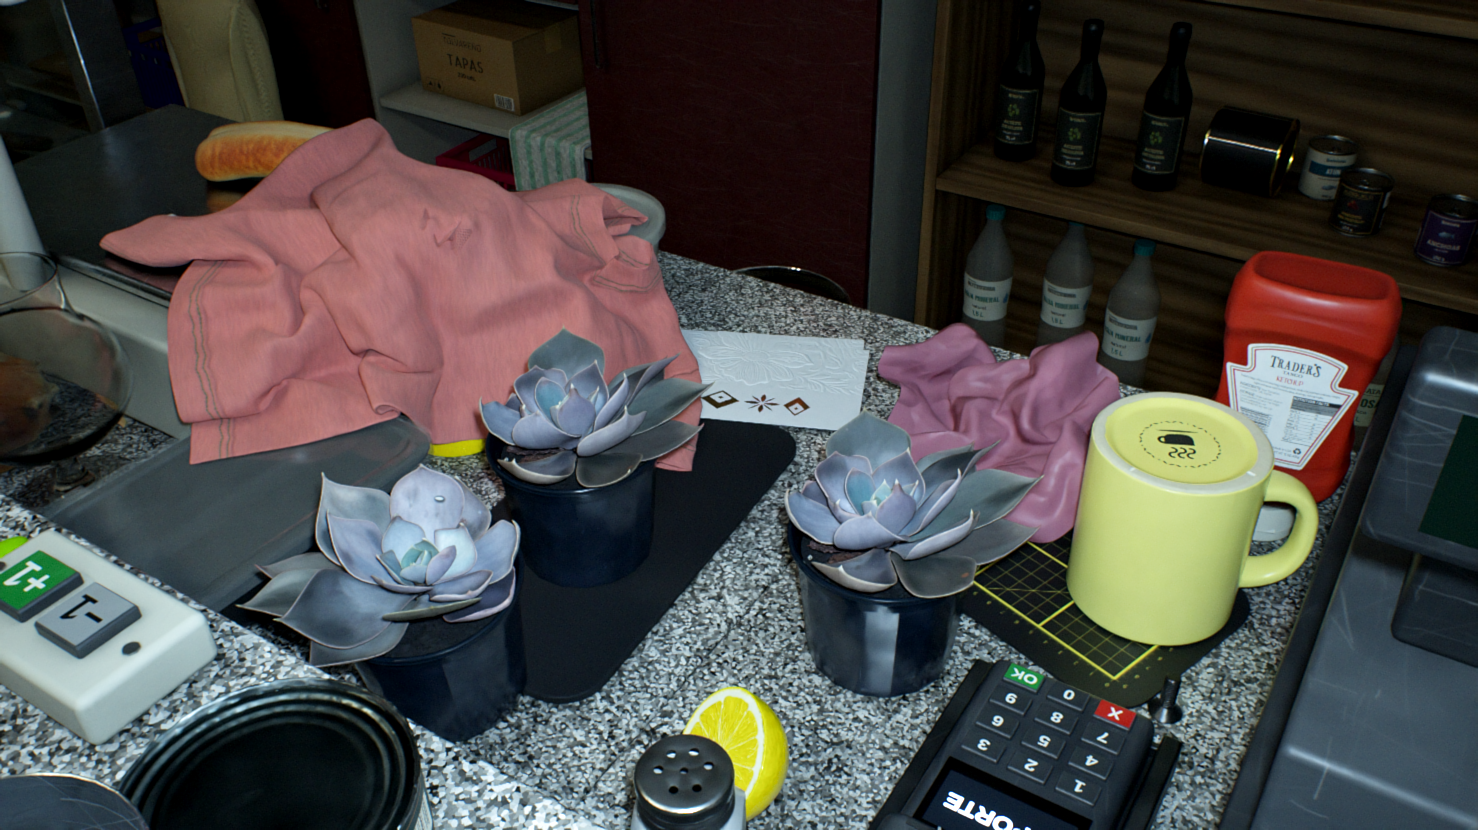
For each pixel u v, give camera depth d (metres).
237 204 0.879
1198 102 2.172
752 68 2.138
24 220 0.808
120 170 0.940
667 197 2.391
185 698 0.420
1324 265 0.672
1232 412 0.658
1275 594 0.700
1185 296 2.366
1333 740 0.390
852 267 2.236
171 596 0.431
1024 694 0.586
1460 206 1.842
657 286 0.897
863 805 0.589
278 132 0.892
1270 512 0.723
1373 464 0.624
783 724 0.630
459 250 0.786
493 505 0.779
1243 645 0.668
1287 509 0.723
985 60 2.188
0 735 0.409
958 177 2.152
